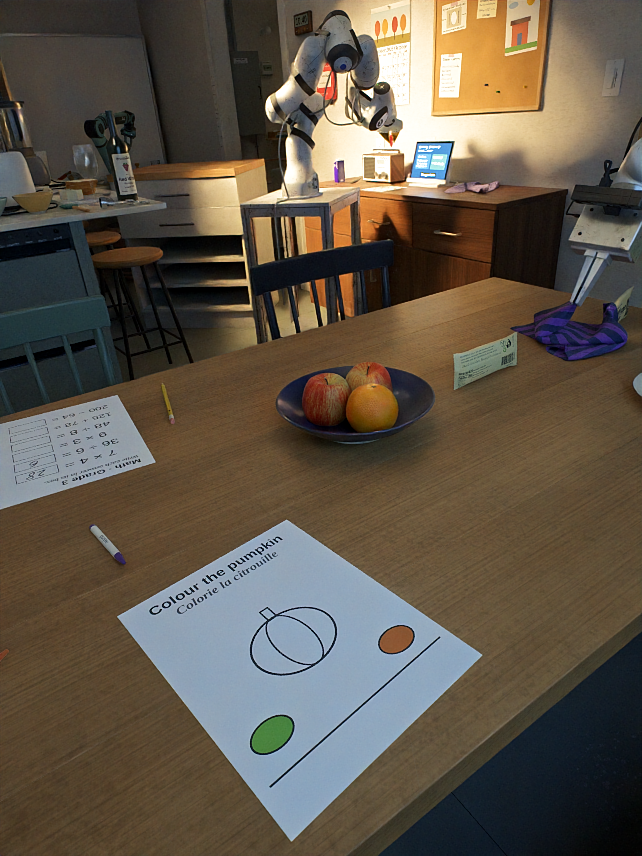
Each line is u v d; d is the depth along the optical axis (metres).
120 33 5.257
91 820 0.415
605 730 1.233
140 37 5.198
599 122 2.262
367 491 0.744
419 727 0.459
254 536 0.679
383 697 0.483
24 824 0.416
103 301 1.244
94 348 2.194
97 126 4.357
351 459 0.814
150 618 0.576
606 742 1.210
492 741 0.455
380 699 0.481
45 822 0.416
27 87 4.869
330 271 1.519
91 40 5.004
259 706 0.483
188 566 0.641
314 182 2.510
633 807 1.101
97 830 0.409
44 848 0.402
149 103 5.426
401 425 0.787
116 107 5.285
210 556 0.653
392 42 2.967
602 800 1.114
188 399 1.025
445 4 2.639
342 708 0.476
